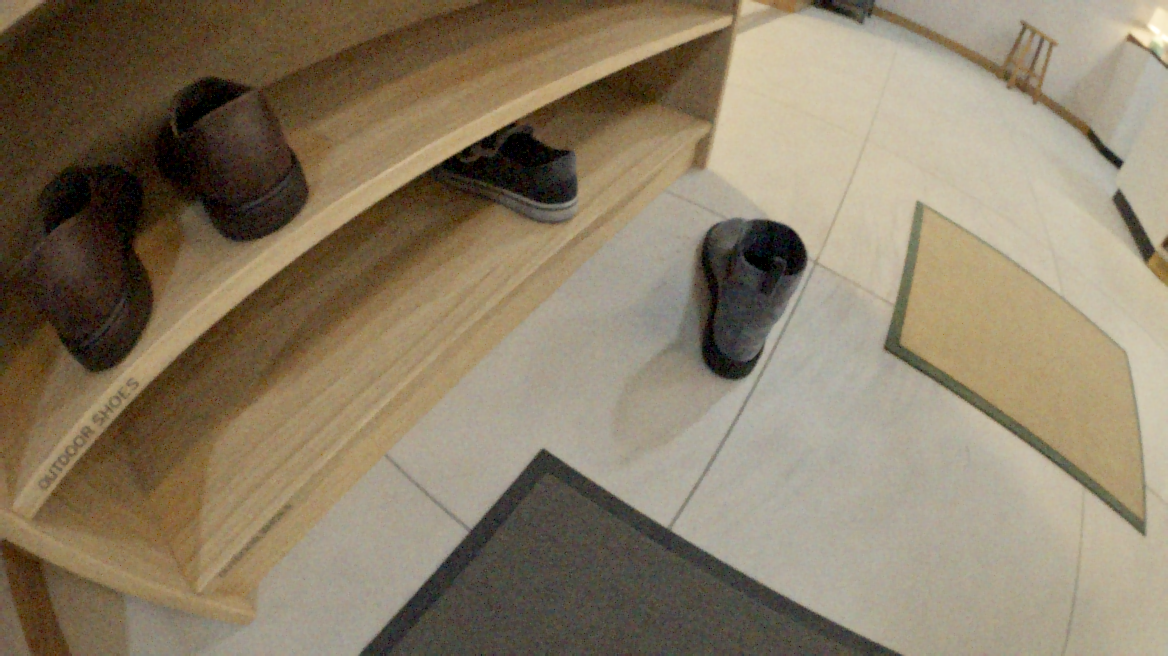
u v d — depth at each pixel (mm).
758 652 340
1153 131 801
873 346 578
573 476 457
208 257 225
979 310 626
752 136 935
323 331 441
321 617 346
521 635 352
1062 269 744
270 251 231
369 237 534
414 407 472
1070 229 880
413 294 476
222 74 352
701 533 424
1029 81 1991
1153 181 819
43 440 135
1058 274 731
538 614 366
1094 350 577
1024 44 1856
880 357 566
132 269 183
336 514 416
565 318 592
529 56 413
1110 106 1488
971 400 515
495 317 525
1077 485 414
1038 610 316
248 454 348
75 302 138
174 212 257
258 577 352
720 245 614
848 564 395
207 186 202
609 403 517
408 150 293
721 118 981
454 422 494
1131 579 289
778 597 376
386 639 340
